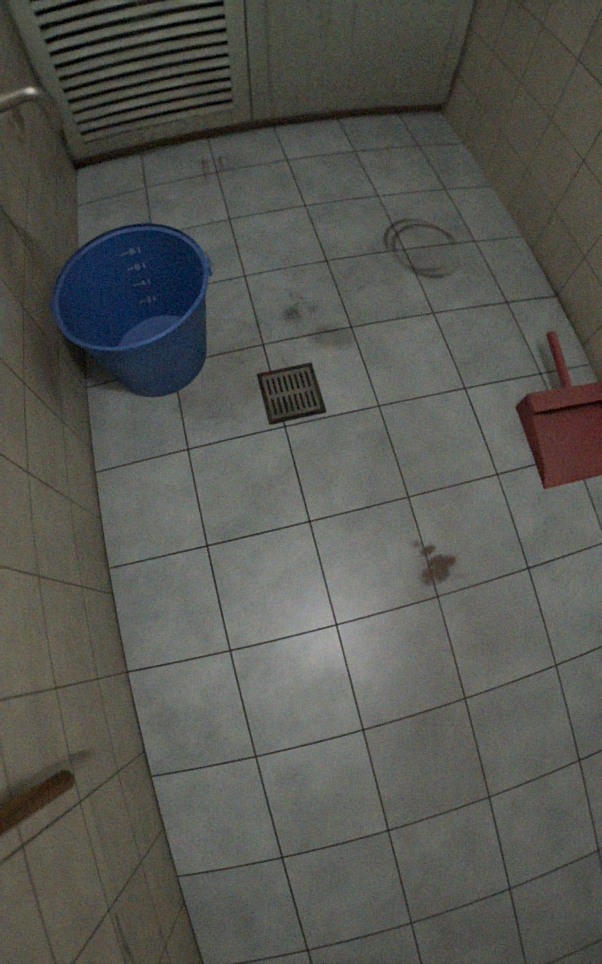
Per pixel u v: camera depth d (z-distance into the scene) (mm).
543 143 940
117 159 1235
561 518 940
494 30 926
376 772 813
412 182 1197
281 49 1007
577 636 874
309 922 733
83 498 869
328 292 1087
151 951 552
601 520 938
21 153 796
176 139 1235
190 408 1008
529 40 838
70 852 469
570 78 781
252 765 819
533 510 945
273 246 1127
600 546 923
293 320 1065
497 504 949
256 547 929
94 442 989
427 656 871
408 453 979
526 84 910
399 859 766
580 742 817
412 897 744
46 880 405
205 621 891
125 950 489
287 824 788
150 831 719
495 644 874
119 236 850
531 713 836
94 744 633
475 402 1011
